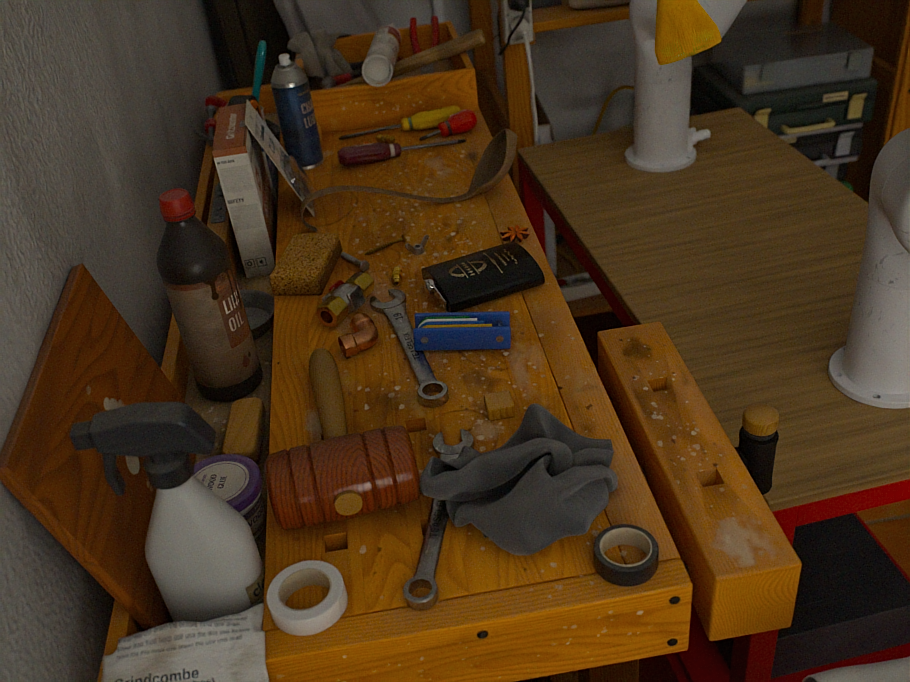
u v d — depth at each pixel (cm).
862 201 149.0
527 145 195.2
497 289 108.5
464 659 75.1
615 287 136.3
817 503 101.1
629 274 138.6
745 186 157.2
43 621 70.9
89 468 77.6
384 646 72.8
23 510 70.6
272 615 73.9
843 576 147.1
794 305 127.8
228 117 127.4
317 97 153.2
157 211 130.4
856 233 141.3
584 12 183.2
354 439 81.0
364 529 82.1
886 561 148.6
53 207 89.3
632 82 245.0
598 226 151.4
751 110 203.6
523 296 110.0
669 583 73.8
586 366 97.7
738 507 79.6
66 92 98.7
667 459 85.2
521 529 75.6
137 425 67.4
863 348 108.4
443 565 77.8
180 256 96.0
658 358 97.5
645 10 151.2
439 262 118.3
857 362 110.1
